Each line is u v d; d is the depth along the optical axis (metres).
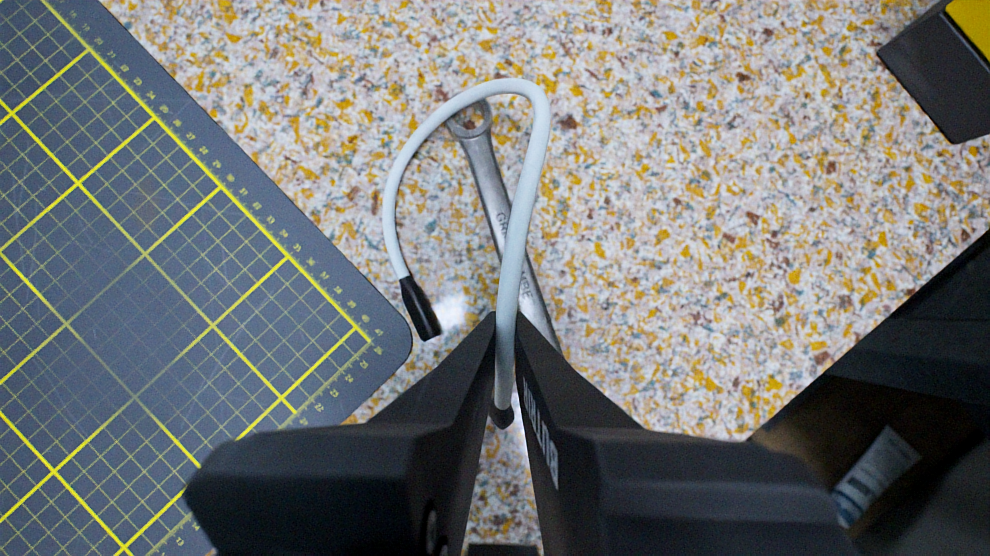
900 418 0.729
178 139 0.198
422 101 0.206
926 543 0.666
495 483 0.195
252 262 0.195
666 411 0.200
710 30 0.214
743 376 0.202
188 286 0.194
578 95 0.209
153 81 0.200
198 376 0.191
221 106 0.203
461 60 0.208
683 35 0.213
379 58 0.207
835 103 0.214
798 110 0.213
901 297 0.208
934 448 0.728
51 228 0.193
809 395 0.724
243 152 0.199
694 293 0.204
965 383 0.236
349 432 0.053
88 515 0.185
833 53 0.216
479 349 0.099
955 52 0.190
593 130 0.208
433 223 0.202
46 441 0.187
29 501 0.185
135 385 0.190
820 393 0.728
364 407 0.195
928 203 0.212
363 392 0.193
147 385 0.190
